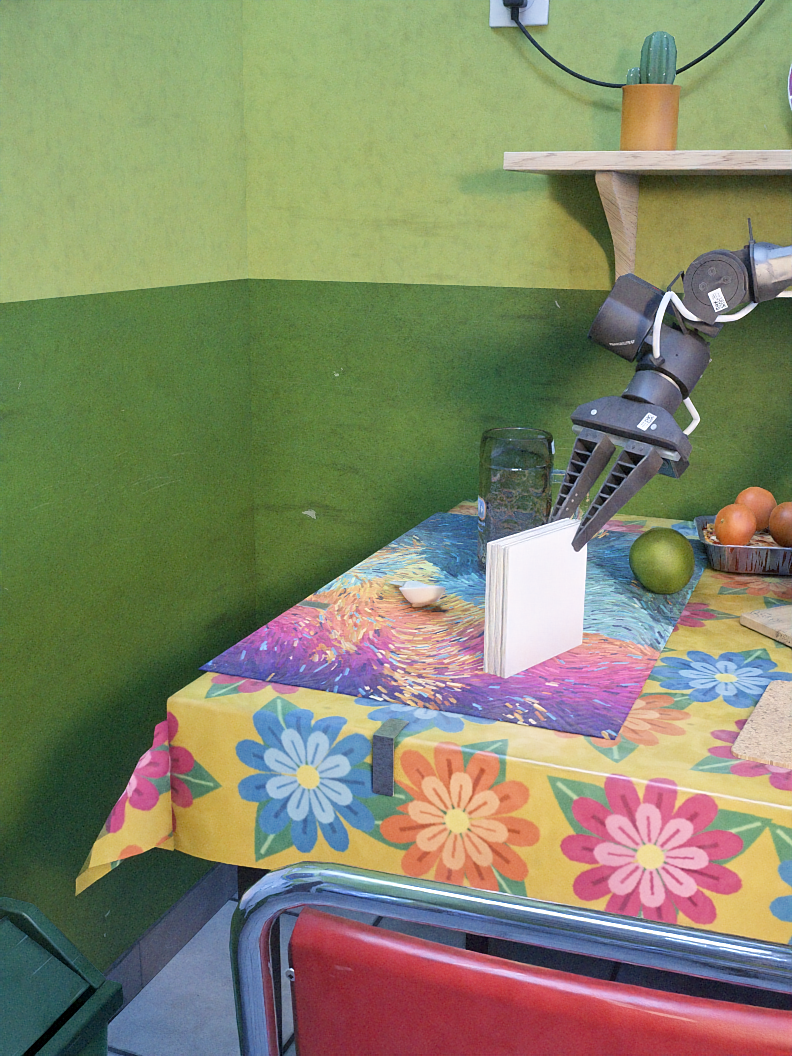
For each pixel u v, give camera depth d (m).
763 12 1.532
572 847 0.904
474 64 1.686
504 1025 0.601
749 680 1.068
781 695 1.027
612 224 1.577
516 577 1.047
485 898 0.572
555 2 1.625
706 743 0.940
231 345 1.871
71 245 1.479
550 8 1.629
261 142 1.835
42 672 1.513
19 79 1.360
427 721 0.976
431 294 1.790
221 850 1.029
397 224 1.785
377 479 1.898
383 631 1.181
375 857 0.977
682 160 1.405
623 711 0.997
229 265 1.841
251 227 1.876
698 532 1.412
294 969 0.647
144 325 1.643
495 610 1.057
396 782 0.954
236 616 1.979
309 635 1.168
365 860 0.981
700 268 1.106
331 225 1.825
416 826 0.956
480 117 1.700
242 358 1.908
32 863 1.534
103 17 1.490
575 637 1.138
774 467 1.663
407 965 0.614
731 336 1.642
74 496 1.537
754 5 1.534
